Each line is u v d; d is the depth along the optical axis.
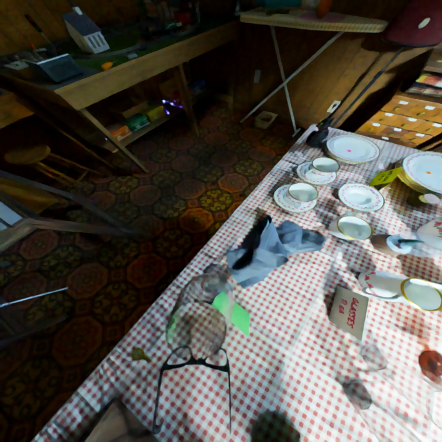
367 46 0.973
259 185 0.440
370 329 0.278
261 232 0.356
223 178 1.354
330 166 0.418
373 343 0.269
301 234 0.357
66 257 1.045
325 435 0.221
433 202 0.361
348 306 0.273
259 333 0.278
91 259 1.036
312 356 0.262
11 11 0.772
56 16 0.878
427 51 0.889
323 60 1.125
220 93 1.699
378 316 0.287
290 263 0.336
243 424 0.227
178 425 0.228
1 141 0.991
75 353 0.803
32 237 1.120
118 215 1.195
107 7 1.001
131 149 1.562
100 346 0.814
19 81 0.727
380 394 0.239
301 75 1.266
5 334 0.847
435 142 1.018
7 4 0.754
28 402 0.721
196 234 1.107
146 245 1.075
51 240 1.106
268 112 1.638
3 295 0.941
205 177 1.364
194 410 0.235
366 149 0.476
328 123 0.424
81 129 1.310
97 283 0.963
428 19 0.667
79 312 0.890
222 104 1.886
